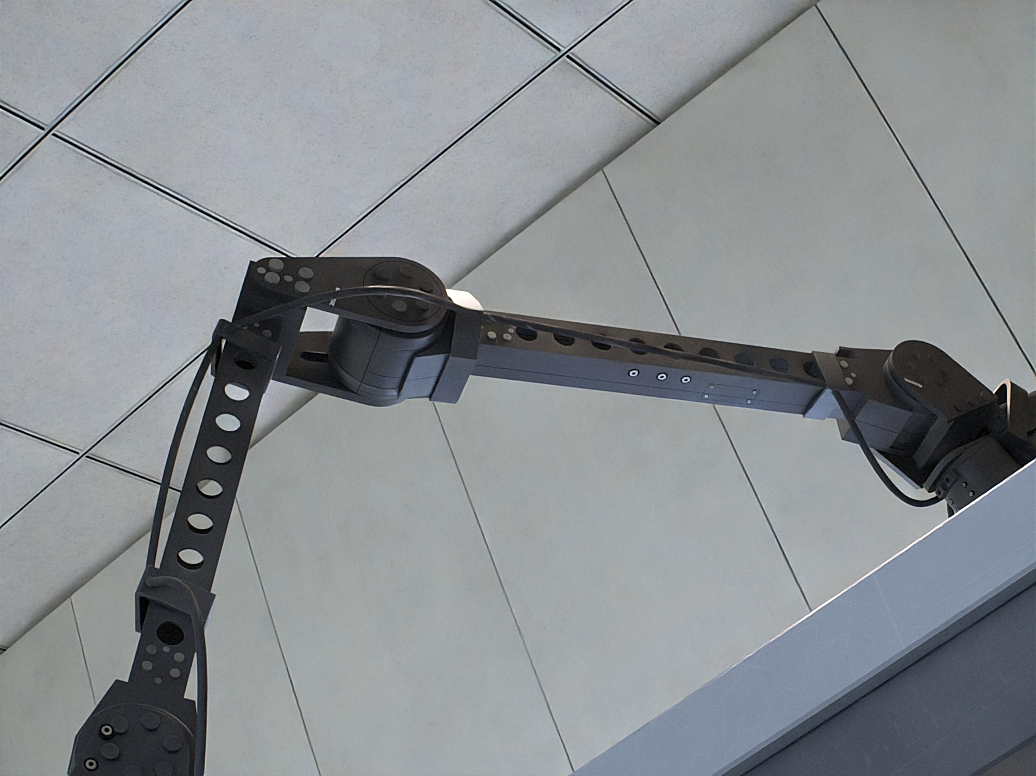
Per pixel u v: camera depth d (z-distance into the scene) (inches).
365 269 50.40
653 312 132.25
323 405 146.19
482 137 132.81
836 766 27.62
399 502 139.23
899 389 56.19
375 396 51.44
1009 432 56.22
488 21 124.25
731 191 131.86
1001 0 124.99
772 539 122.00
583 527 129.95
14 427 137.86
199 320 136.60
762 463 124.06
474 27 124.21
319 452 144.95
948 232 121.91
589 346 53.04
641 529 127.44
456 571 134.56
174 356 138.63
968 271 120.32
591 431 132.00
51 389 136.21
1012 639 26.74
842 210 126.63
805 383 54.78
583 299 135.83
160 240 128.64
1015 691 26.49
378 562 138.60
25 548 149.77
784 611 120.00
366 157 130.04
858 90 128.83
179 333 136.87
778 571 121.08
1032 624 26.65
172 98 119.01
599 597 127.58
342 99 124.87
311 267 49.73
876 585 27.67
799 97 131.23
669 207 134.26
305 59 120.82
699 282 130.97
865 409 56.18
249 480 148.07
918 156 124.78
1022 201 119.76
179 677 41.71
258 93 121.57
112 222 125.51
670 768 28.61
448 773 129.78
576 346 52.85
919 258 122.47
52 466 143.06
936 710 27.04
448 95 128.30
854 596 27.81
